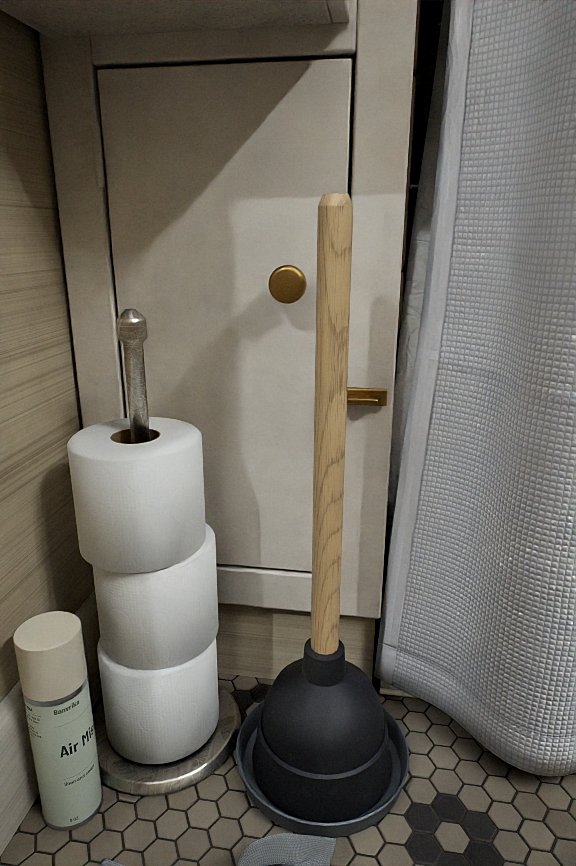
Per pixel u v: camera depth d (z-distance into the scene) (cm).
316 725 50.8
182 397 58.1
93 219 53.9
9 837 50.3
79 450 47.7
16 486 51.0
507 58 44.8
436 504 56.6
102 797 53.8
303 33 46.6
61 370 57.2
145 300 55.6
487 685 54.6
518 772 56.8
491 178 47.4
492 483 51.5
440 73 50.8
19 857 49.0
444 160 49.7
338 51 46.7
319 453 46.7
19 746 51.0
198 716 56.1
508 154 45.9
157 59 48.9
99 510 47.7
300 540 60.8
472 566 55.1
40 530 55.0
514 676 51.8
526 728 52.5
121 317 47.7
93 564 50.0
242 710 64.3
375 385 54.4
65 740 48.4
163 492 47.8
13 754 50.2
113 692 54.1
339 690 52.6
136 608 50.8
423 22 69.6
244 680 68.5
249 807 53.4
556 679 50.0
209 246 53.1
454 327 52.1
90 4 42.3
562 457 44.3
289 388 56.0
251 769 56.6
